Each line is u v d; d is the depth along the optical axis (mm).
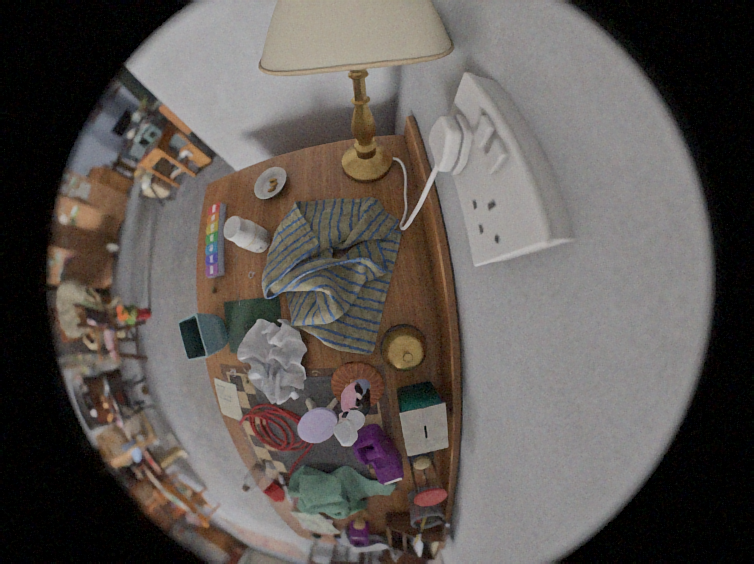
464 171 144
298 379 319
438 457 311
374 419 322
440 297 311
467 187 146
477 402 217
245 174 370
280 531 801
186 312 1066
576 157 57
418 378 331
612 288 51
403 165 347
